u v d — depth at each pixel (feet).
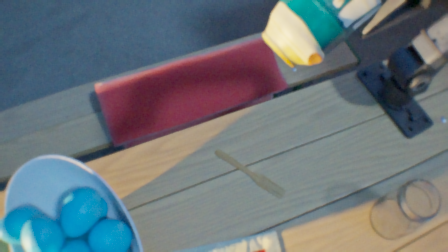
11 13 6.596
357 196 2.074
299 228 1.987
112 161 2.221
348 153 2.217
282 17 1.041
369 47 5.929
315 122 2.337
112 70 5.780
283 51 1.075
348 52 3.902
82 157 4.987
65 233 1.573
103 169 2.194
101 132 3.443
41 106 3.615
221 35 6.132
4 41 6.208
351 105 2.399
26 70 5.829
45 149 3.359
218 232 1.985
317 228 1.985
